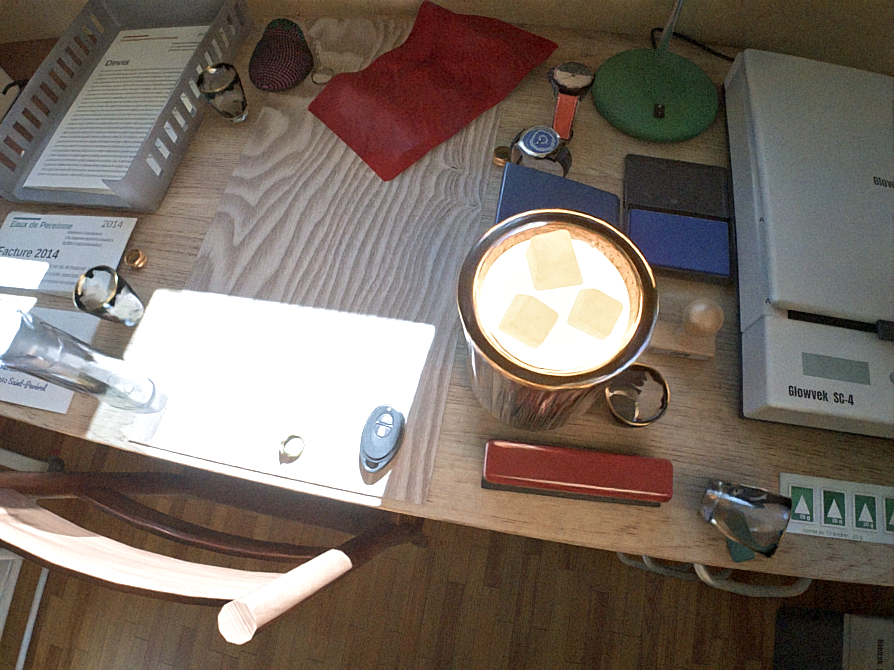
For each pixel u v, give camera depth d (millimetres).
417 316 464
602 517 393
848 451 396
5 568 1032
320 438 429
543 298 294
